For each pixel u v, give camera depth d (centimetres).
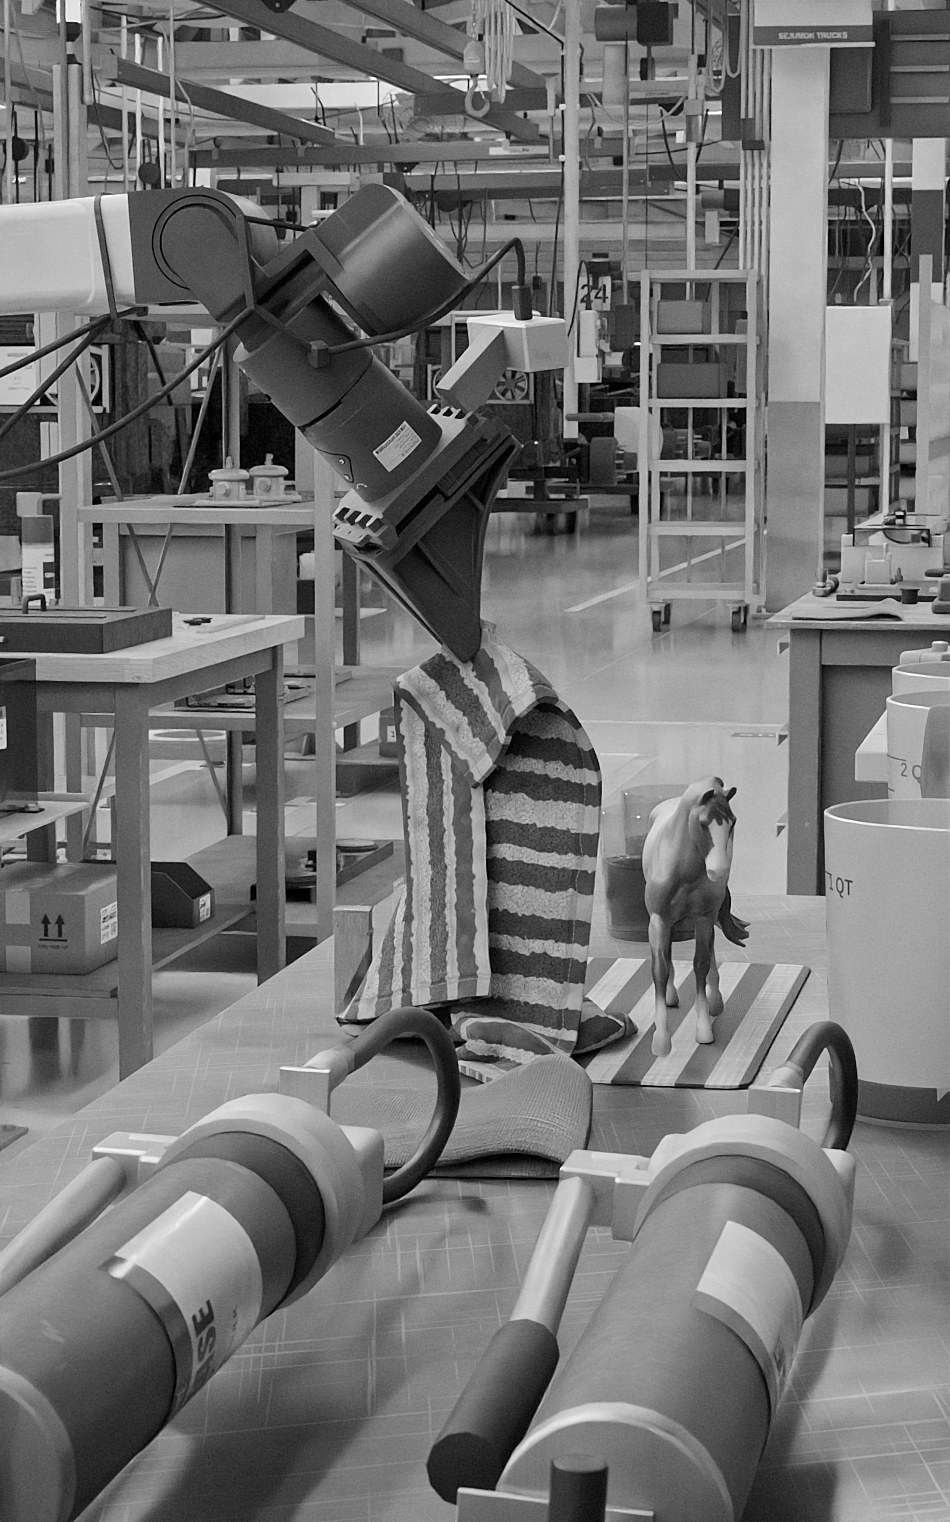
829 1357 118.8
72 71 823.8
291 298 163.6
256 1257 104.5
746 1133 111.2
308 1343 120.5
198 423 781.5
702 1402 84.9
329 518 671.0
